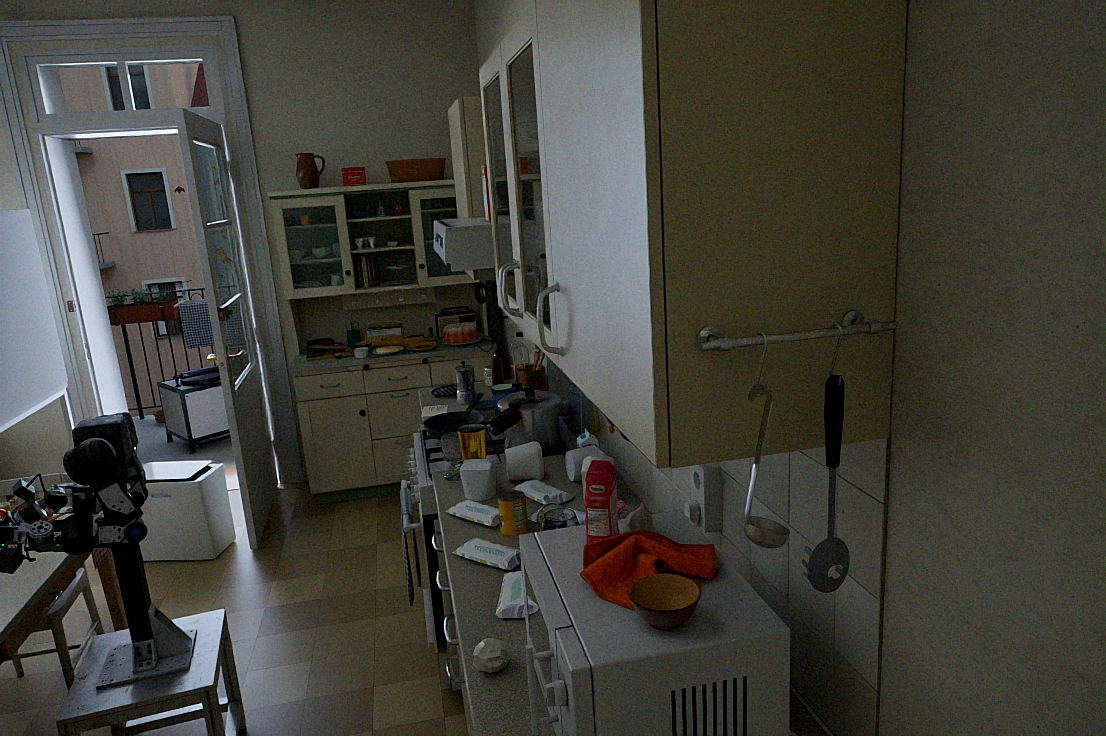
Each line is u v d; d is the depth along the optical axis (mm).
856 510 1165
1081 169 734
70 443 4336
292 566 3953
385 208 4826
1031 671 867
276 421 5004
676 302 966
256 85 4548
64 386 4262
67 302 4570
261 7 4464
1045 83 763
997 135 829
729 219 956
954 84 882
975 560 936
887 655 1142
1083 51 718
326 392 4535
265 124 4604
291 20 4510
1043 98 767
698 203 943
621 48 962
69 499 3047
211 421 5906
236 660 3179
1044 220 782
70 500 3050
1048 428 806
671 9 886
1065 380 779
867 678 1188
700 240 954
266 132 4615
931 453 994
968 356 909
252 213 4681
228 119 4558
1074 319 760
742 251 969
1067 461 787
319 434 4589
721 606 1219
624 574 1308
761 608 1206
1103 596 763
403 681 2971
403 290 4801
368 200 4795
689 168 931
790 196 965
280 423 4998
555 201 1438
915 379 1008
